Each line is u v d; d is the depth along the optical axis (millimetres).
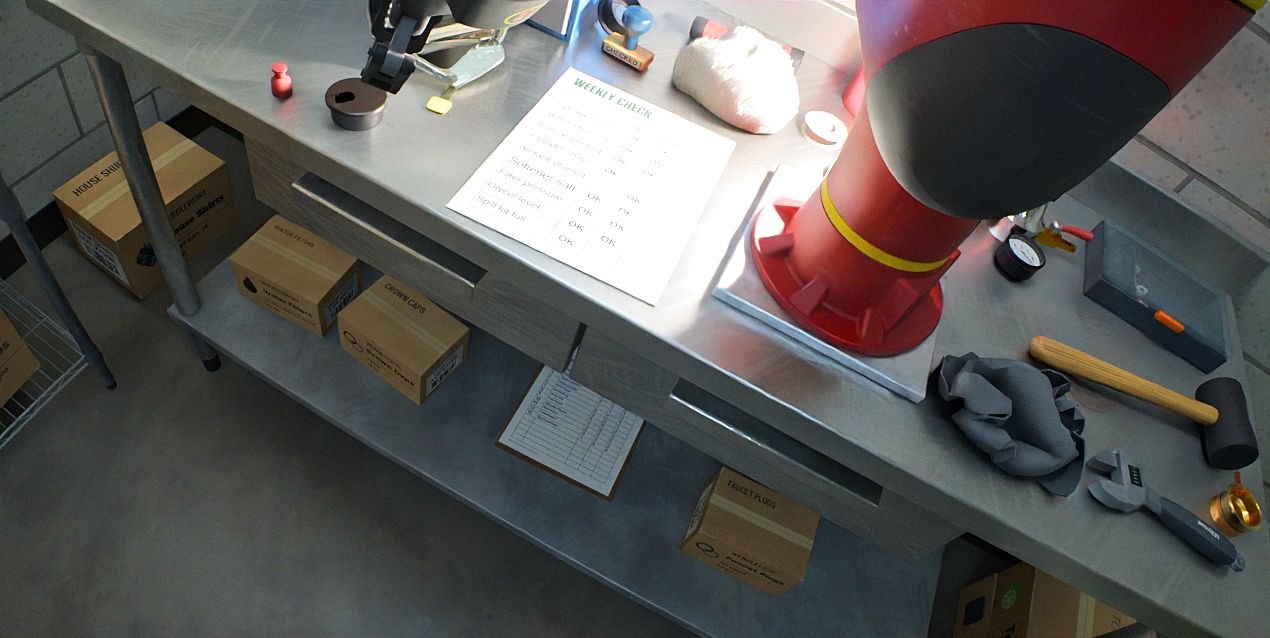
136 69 694
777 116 812
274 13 752
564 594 1331
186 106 1678
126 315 1419
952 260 654
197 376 1388
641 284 648
